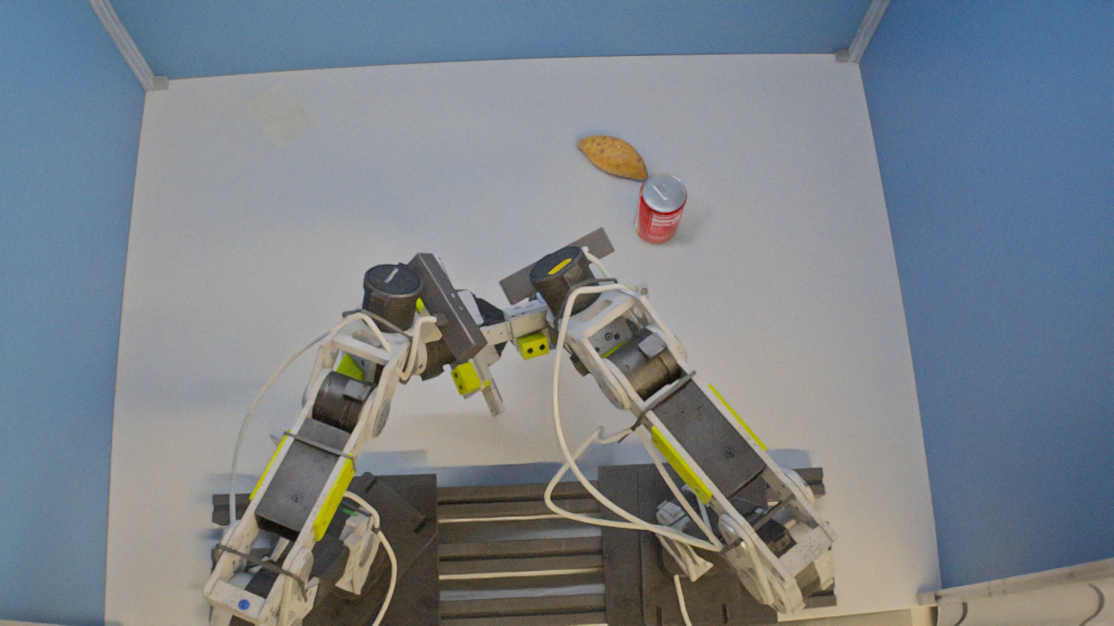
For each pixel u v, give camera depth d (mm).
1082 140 950
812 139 1567
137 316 1453
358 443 994
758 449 917
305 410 990
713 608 1288
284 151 1541
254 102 1567
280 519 921
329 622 1271
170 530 1357
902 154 1452
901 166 1459
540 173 1537
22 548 1099
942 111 1295
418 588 1298
